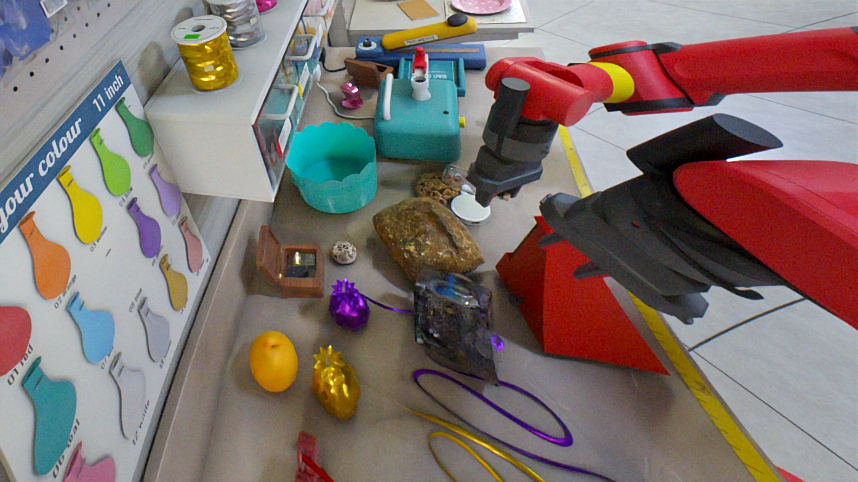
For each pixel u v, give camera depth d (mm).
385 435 787
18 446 515
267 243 975
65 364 560
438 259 908
